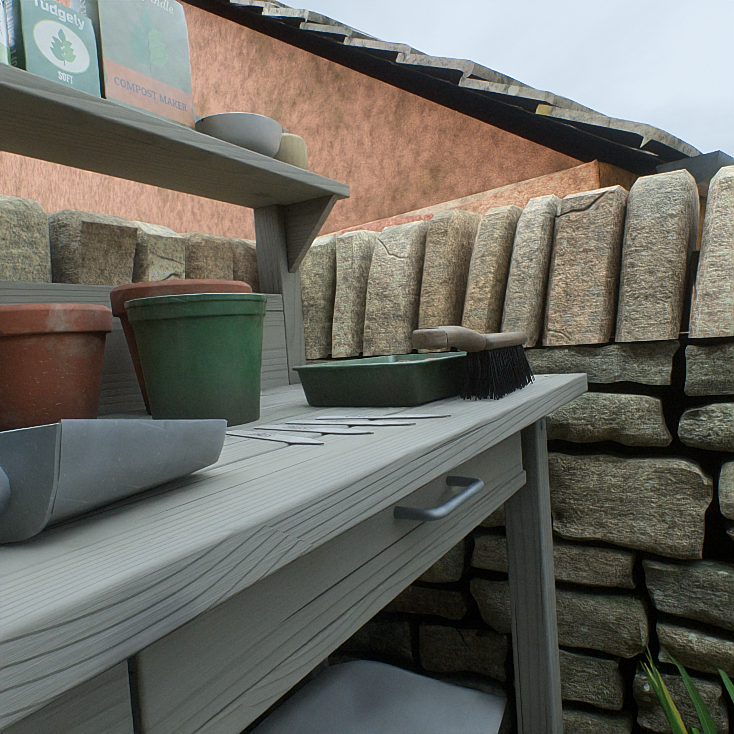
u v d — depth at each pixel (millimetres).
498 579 986
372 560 455
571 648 939
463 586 1040
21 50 601
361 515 305
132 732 271
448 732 868
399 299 1024
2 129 616
